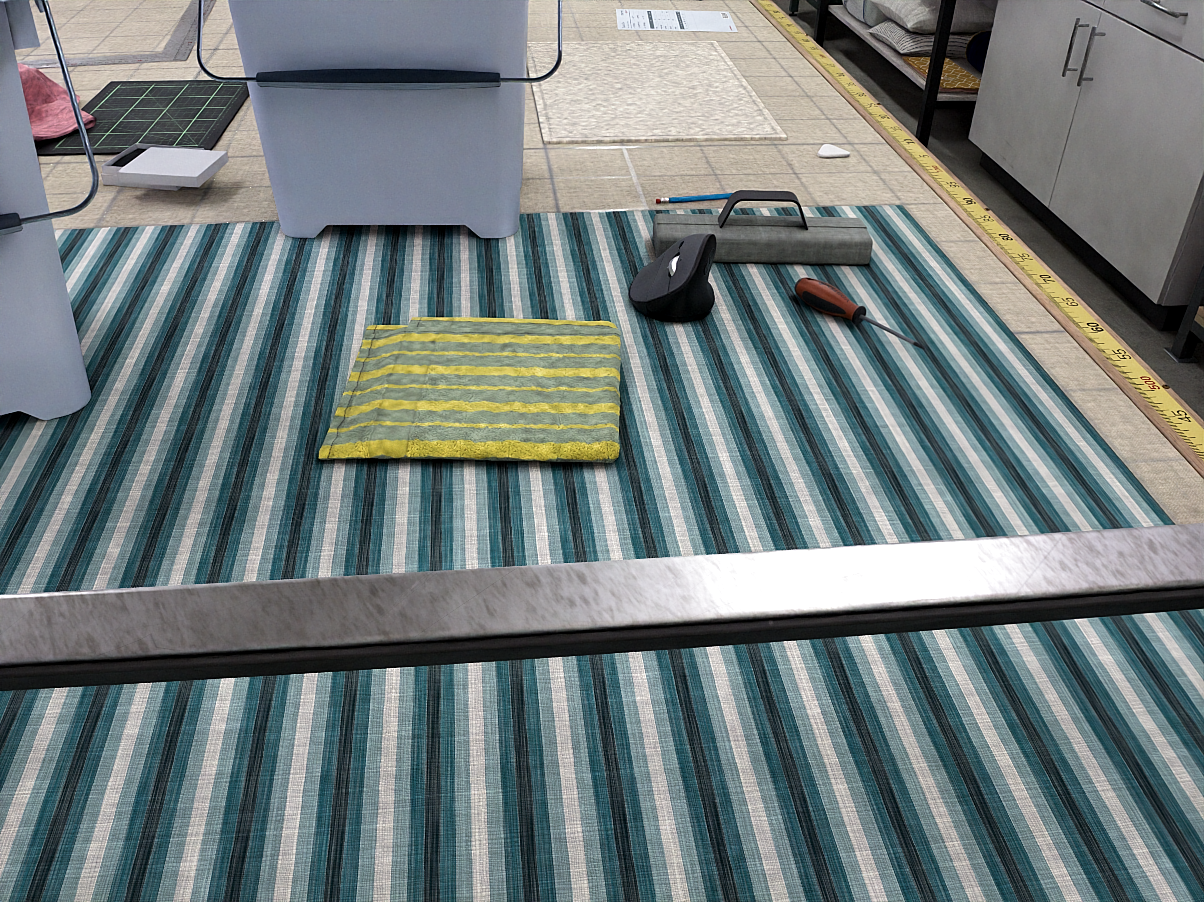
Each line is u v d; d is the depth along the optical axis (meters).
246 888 0.501
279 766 0.560
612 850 0.523
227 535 0.711
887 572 0.460
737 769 0.565
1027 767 0.568
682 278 0.928
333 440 0.788
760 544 0.715
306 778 0.554
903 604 0.455
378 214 1.080
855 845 0.527
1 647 0.419
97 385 0.860
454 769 0.561
